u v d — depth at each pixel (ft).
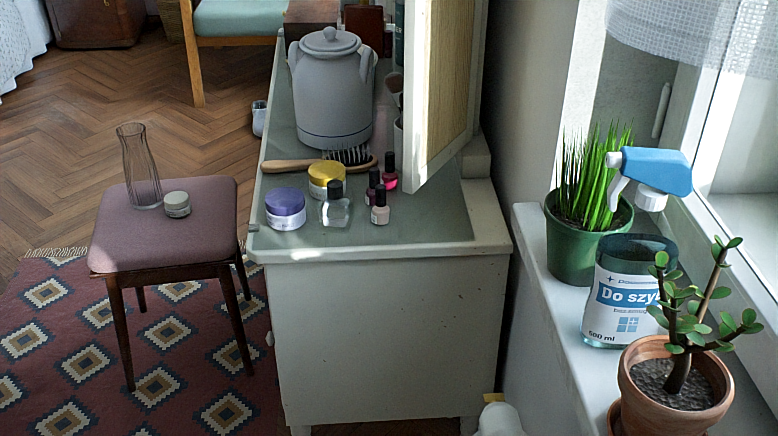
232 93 10.863
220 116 10.269
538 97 3.561
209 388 6.223
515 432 2.967
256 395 6.161
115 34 11.961
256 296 7.175
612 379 2.655
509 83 4.177
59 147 9.554
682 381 2.219
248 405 6.074
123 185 6.136
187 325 6.842
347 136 4.633
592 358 2.738
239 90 10.945
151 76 11.335
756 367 2.434
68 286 7.286
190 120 10.171
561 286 3.071
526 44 3.753
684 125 2.894
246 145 9.613
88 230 8.080
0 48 10.196
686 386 2.270
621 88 3.131
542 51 3.456
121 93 10.848
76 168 9.133
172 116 10.265
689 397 2.232
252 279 7.384
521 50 3.864
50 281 7.346
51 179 8.923
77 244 7.873
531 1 3.620
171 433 5.843
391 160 4.185
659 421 2.141
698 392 2.253
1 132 9.874
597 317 2.692
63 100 10.656
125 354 5.951
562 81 3.158
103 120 10.160
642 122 3.239
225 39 10.094
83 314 6.960
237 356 6.524
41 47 11.699
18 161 9.266
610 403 2.565
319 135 4.619
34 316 6.934
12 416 5.976
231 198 6.014
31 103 10.576
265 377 6.326
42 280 7.358
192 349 6.592
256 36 10.101
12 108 10.445
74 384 6.254
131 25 12.044
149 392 6.185
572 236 2.877
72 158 9.330
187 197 5.706
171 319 6.907
